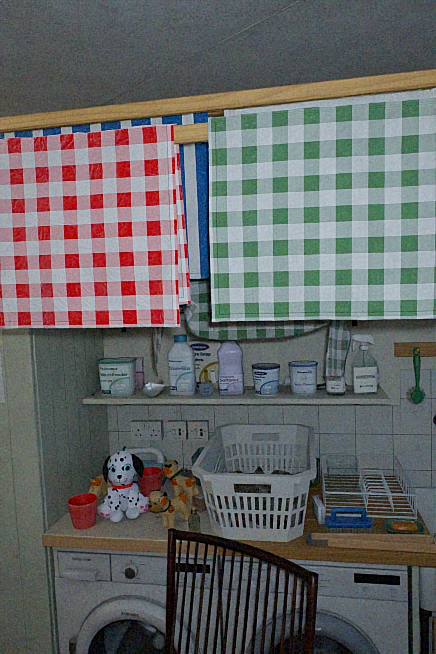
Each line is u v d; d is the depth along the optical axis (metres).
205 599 1.641
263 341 2.132
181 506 1.726
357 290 0.766
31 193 0.848
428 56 1.547
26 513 1.721
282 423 2.142
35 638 1.759
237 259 0.798
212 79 1.652
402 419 2.053
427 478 2.057
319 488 1.990
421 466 2.057
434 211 0.737
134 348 2.236
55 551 1.727
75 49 1.413
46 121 0.946
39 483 1.703
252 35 1.375
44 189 0.840
